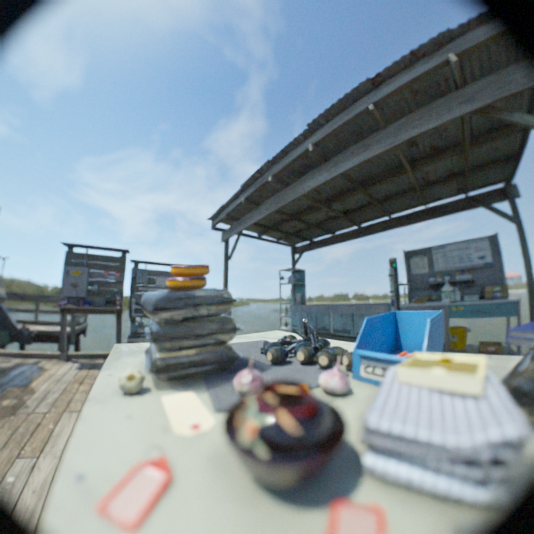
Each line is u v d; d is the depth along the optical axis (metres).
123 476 0.108
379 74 0.968
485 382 0.122
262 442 0.117
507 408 0.074
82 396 1.267
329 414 0.142
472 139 1.216
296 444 0.112
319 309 3.290
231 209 3.114
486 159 1.366
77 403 1.142
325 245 4.269
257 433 0.123
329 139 1.716
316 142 1.624
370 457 0.121
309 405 0.141
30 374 1.320
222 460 0.150
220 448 0.169
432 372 0.152
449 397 0.130
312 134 1.659
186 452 0.157
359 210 3.041
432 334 0.287
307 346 0.497
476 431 0.078
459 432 0.088
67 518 0.051
